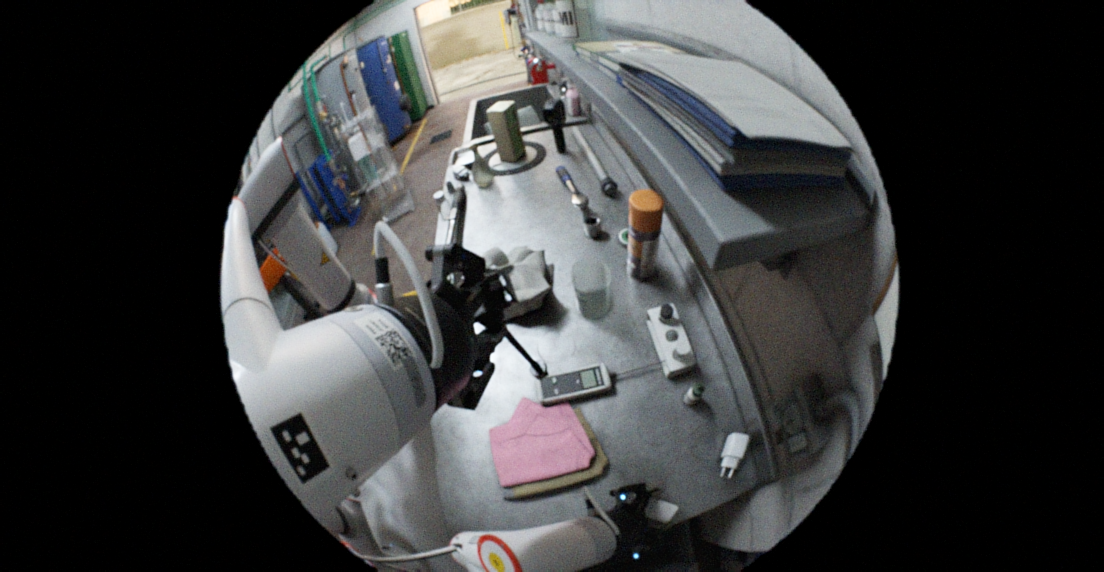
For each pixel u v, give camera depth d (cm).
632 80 21.3
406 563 33.5
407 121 356.6
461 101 423.3
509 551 19.4
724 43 26.8
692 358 53.2
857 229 15.3
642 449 48.1
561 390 54.4
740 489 38.7
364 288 55.9
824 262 25.1
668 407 51.9
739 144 12.4
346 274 50.2
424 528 45.3
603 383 54.2
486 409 55.9
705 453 45.2
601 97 26.0
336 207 238.9
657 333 57.2
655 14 38.6
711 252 14.9
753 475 39.6
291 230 34.7
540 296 63.0
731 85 15.4
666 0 31.5
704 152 15.6
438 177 277.0
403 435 12.0
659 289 67.1
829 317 25.1
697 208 15.3
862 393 16.2
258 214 26.3
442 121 377.3
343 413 8.5
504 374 60.0
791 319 33.8
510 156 103.1
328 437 7.3
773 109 13.0
